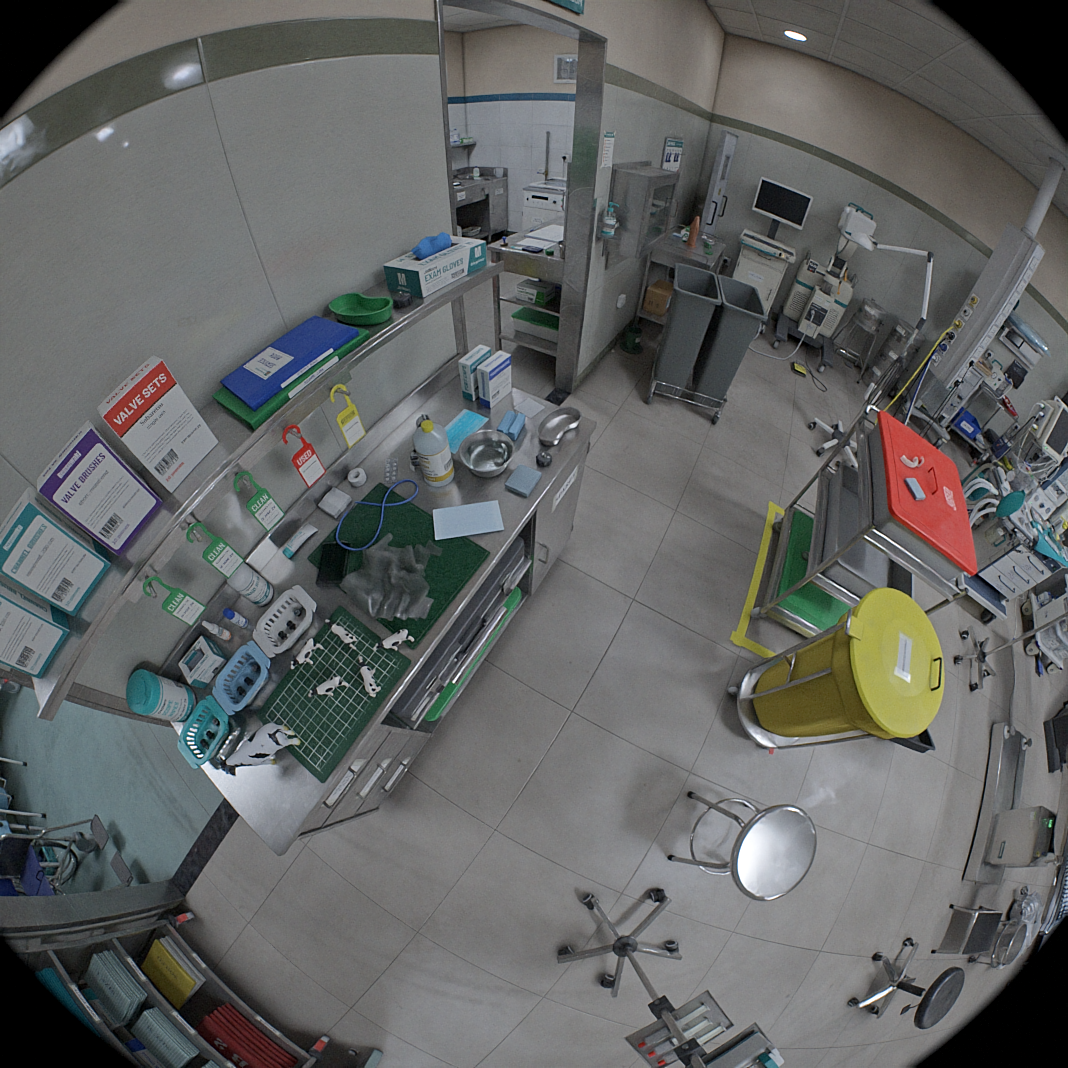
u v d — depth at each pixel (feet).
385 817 4.176
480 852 3.992
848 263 8.098
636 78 3.495
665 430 7.875
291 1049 1.464
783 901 3.257
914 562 3.090
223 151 1.118
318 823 2.511
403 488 3.529
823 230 7.854
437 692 3.704
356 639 2.739
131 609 1.928
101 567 1.310
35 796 2.751
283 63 0.942
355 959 2.926
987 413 7.474
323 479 3.332
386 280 2.581
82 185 0.584
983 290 3.789
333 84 1.284
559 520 4.800
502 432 3.787
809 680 3.321
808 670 3.419
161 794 3.763
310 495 3.268
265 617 2.683
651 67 3.554
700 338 6.541
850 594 3.960
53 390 1.001
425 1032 2.311
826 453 7.792
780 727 3.836
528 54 7.242
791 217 7.754
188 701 2.279
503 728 4.920
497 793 4.441
